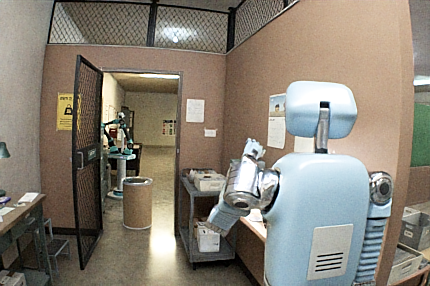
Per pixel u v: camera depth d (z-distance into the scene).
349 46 1.215
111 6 3.231
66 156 2.882
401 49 0.915
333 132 0.656
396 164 0.938
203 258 2.438
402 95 0.924
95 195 2.990
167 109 14.887
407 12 0.925
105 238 2.993
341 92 0.647
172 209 4.367
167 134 14.969
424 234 2.045
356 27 1.154
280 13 1.909
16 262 1.964
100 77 2.932
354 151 1.188
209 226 0.885
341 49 1.276
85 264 2.178
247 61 2.607
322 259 0.558
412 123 0.951
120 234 3.170
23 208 1.376
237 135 2.839
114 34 4.455
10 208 1.329
